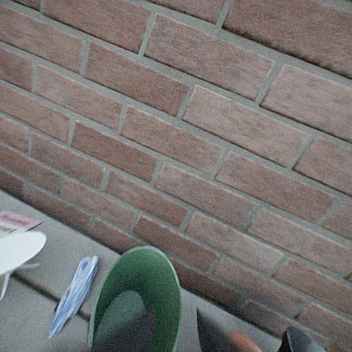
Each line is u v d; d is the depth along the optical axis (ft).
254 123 0.518
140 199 0.704
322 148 0.494
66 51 0.587
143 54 0.538
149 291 0.578
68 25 0.562
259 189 0.577
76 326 0.439
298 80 0.459
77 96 0.629
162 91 0.555
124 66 0.556
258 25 0.443
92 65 0.578
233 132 0.540
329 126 0.476
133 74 0.558
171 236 0.720
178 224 0.700
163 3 0.481
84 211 0.806
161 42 0.510
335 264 0.598
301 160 0.518
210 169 0.598
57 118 0.678
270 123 0.508
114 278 0.477
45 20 0.576
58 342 0.395
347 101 0.450
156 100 0.568
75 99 0.635
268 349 0.629
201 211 0.661
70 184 0.770
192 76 0.525
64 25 0.567
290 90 0.470
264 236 0.624
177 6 0.475
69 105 0.648
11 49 0.638
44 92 0.655
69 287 0.509
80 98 0.629
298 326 0.716
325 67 0.443
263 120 0.510
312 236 0.585
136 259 0.567
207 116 0.543
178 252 0.738
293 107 0.481
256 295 0.718
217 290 0.759
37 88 0.656
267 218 0.601
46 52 0.604
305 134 0.496
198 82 0.526
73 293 0.474
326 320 0.667
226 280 0.730
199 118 0.550
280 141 0.517
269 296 0.704
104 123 0.638
